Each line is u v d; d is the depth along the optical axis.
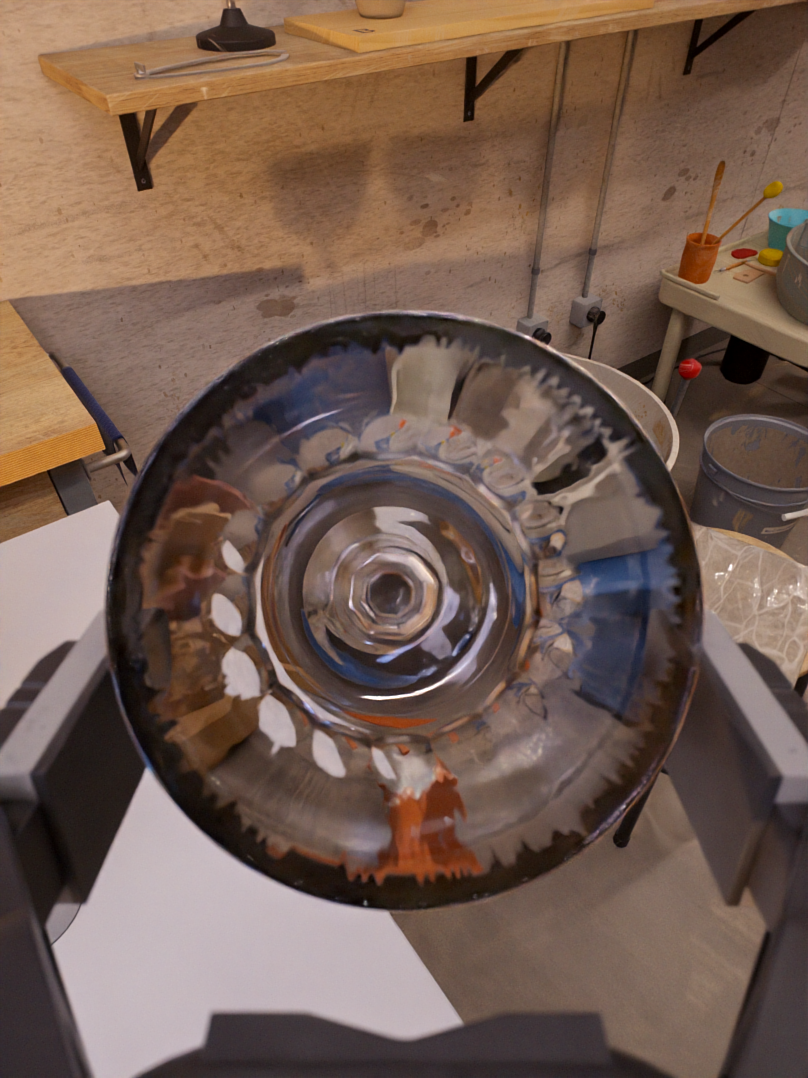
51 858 0.082
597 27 1.128
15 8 0.921
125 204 1.130
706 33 1.643
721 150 1.915
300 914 0.471
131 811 0.523
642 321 2.157
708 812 0.093
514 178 1.557
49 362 0.968
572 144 1.598
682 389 1.418
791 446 1.722
